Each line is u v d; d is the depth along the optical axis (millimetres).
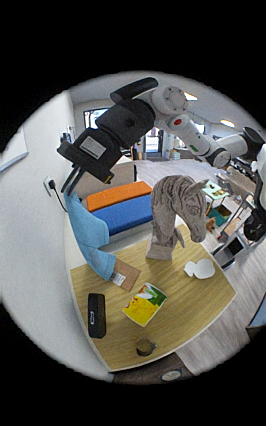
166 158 4159
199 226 193
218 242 1441
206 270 326
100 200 478
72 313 217
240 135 181
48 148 341
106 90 981
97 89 813
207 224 1561
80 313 236
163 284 313
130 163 565
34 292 124
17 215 141
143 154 3725
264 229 264
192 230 211
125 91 71
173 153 3990
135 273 333
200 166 3897
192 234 215
